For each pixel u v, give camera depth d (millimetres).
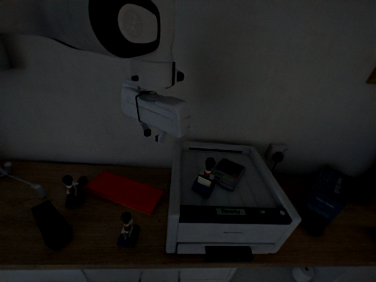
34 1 228
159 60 309
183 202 483
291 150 850
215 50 588
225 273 600
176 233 453
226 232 462
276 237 492
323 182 719
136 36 237
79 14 209
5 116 676
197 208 446
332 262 555
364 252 598
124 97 413
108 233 548
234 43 580
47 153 781
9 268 455
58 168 765
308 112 739
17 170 727
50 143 754
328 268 727
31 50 559
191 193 515
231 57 603
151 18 245
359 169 952
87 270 529
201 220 428
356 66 644
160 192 679
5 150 761
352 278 699
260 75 643
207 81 644
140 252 512
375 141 848
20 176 701
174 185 498
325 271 740
